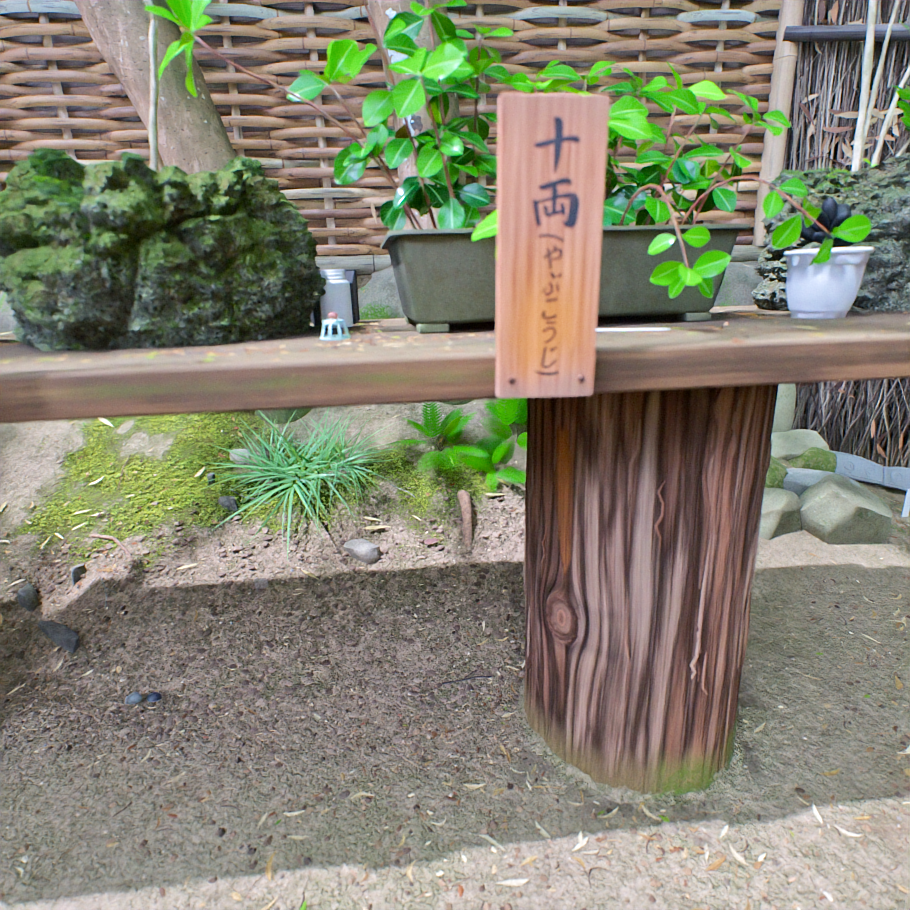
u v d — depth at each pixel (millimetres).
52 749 978
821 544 1495
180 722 1043
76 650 1200
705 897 712
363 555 1313
